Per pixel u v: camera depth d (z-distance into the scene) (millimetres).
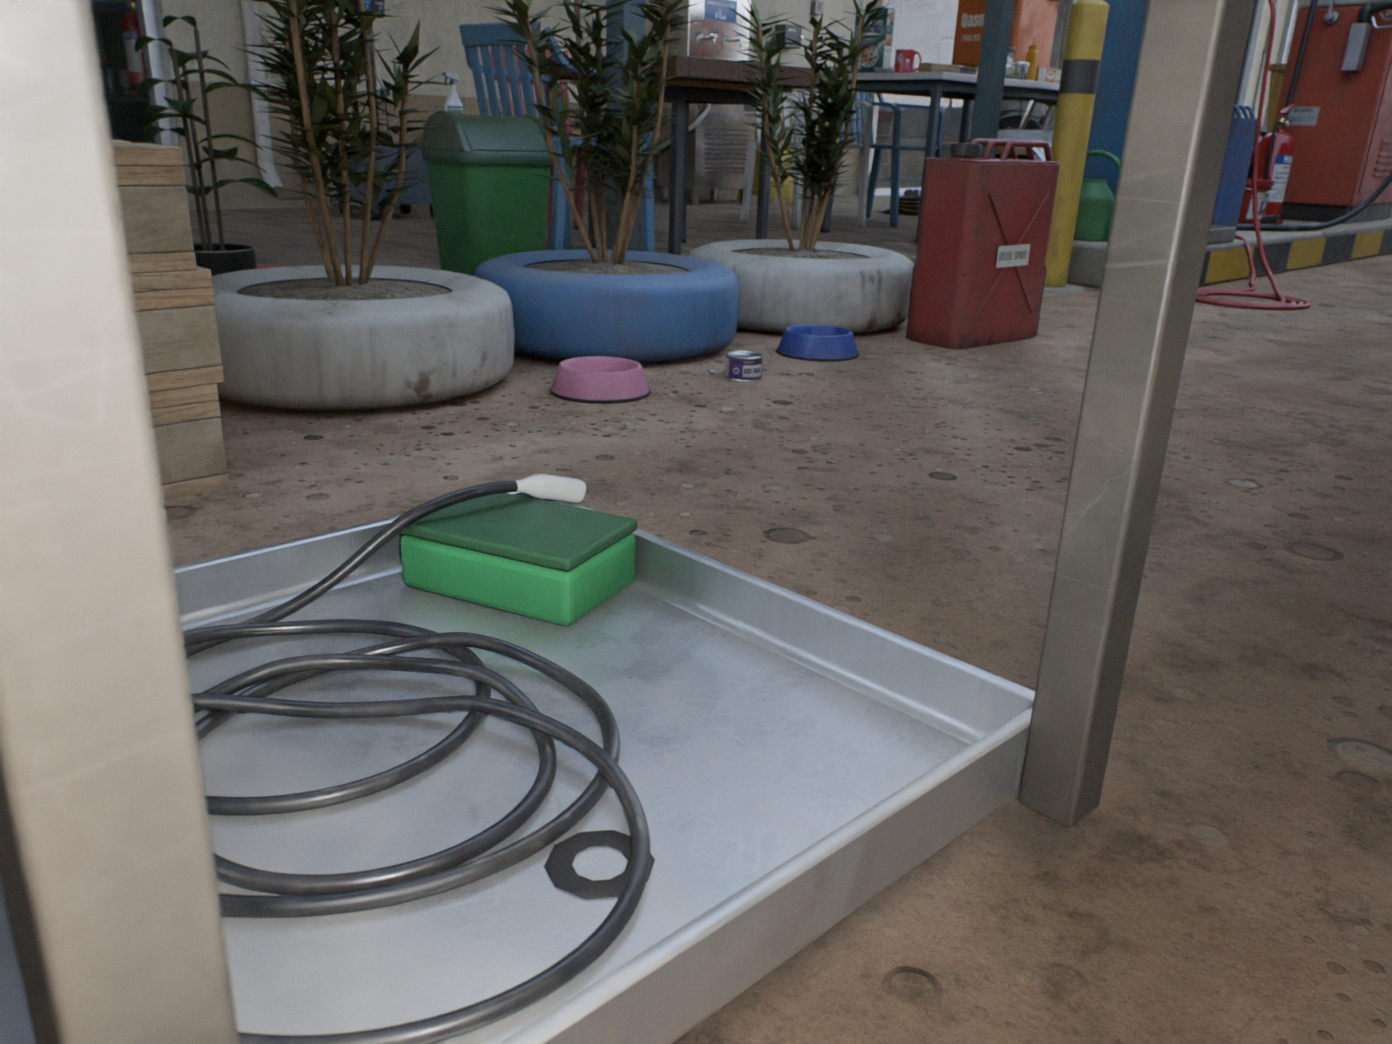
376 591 486
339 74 1811
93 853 125
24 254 104
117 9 6288
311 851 313
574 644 444
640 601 486
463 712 390
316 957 274
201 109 5385
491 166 3018
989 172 2477
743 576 455
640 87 2234
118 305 111
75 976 128
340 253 3995
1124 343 298
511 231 3131
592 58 2390
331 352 1765
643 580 502
